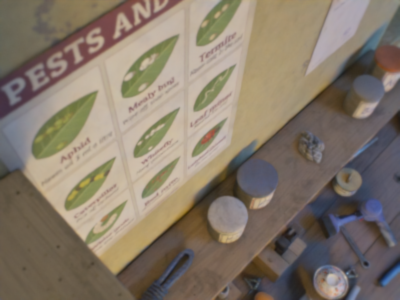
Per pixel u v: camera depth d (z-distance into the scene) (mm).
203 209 1155
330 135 1278
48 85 459
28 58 419
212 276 1071
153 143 731
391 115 1319
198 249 1103
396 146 1972
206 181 1102
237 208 1073
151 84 604
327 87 1379
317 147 1242
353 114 1296
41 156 531
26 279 448
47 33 416
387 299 1645
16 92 432
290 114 1267
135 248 1042
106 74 517
